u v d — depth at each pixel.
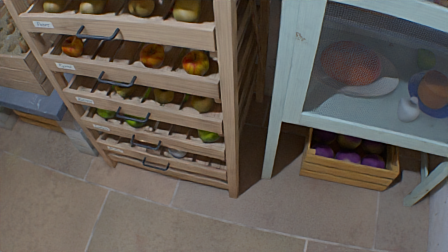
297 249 1.307
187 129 1.191
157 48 0.864
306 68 0.815
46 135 1.664
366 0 0.595
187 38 0.687
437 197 1.284
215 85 0.799
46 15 0.730
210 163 1.537
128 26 0.698
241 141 1.589
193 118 0.955
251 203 1.427
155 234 1.372
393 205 1.370
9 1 0.708
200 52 0.842
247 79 1.270
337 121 0.960
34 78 1.126
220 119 0.941
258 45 1.114
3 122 1.614
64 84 1.044
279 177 1.483
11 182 1.521
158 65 0.878
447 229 1.110
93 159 1.578
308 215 1.382
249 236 1.351
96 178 1.520
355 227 1.335
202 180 1.388
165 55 0.925
